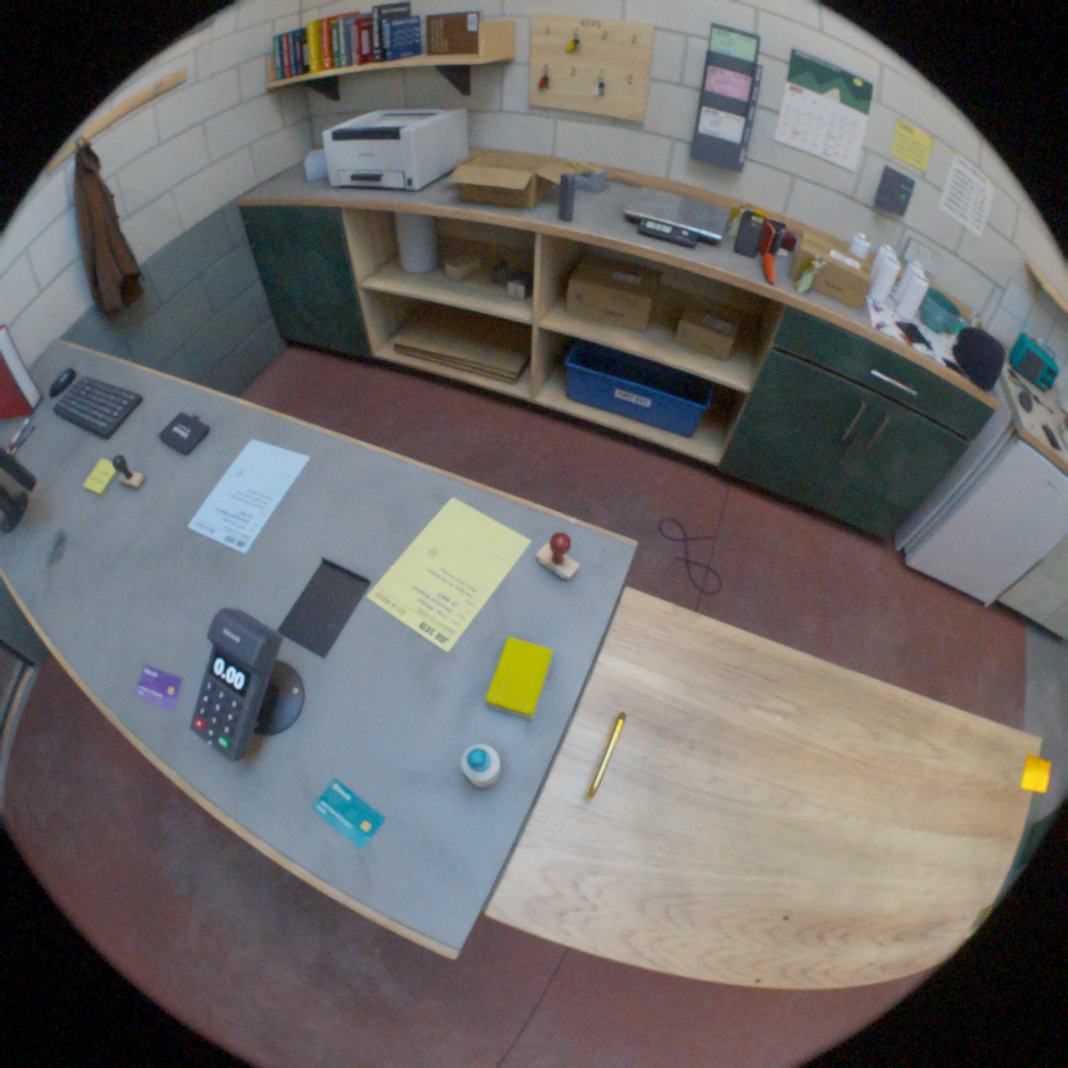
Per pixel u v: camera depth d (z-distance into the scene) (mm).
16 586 697
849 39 742
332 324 2170
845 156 1197
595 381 1956
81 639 659
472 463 2053
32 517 790
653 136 1476
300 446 885
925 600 1741
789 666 681
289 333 2339
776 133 1261
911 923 435
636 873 535
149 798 1278
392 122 1594
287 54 1295
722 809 576
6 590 1237
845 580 1793
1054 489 1113
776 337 1401
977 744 585
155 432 912
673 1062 870
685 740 628
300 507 813
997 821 495
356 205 1589
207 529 785
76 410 932
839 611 1722
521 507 821
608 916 505
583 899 518
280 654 677
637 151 1550
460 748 621
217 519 796
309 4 1181
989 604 1721
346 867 528
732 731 633
